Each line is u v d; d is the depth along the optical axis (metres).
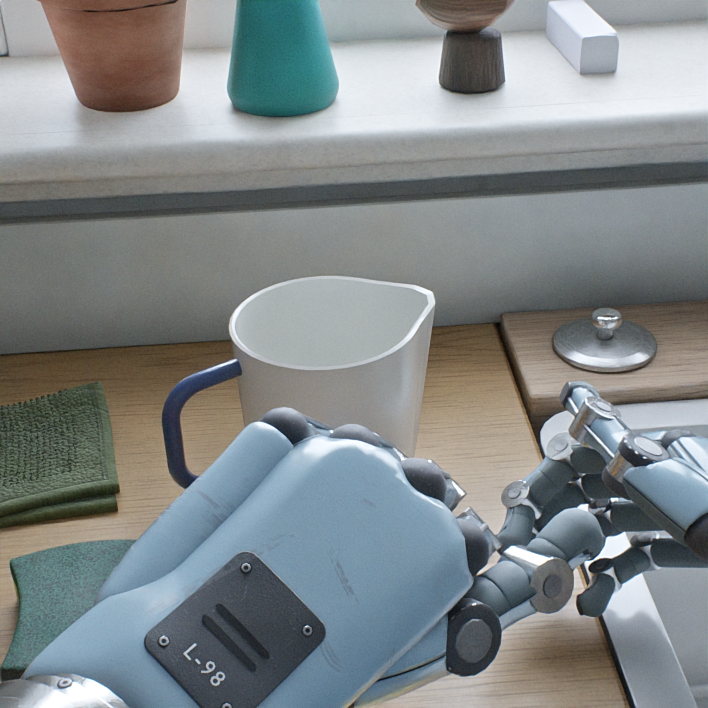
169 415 0.644
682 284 0.884
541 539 0.407
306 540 0.355
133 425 0.794
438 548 0.364
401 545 0.361
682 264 0.876
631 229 0.859
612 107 0.832
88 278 0.847
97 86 0.841
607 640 0.630
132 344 0.876
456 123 0.817
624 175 0.872
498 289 0.875
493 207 0.842
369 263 0.857
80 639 0.337
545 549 0.403
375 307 0.701
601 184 0.848
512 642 0.620
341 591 0.350
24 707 0.304
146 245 0.837
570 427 0.595
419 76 0.898
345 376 0.622
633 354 0.816
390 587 0.354
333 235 0.844
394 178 0.847
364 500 0.365
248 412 0.662
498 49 0.857
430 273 0.864
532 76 0.890
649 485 0.548
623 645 0.616
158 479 0.744
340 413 0.634
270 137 0.808
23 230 0.825
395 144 0.810
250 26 0.816
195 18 0.958
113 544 0.652
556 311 0.882
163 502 0.725
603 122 0.817
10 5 0.943
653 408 0.792
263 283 0.859
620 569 0.623
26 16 0.948
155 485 0.739
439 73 0.877
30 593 0.622
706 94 0.846
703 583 0.843
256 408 0.651
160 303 0.861
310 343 0.719
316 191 0.861
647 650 0.613
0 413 0.793
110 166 0.803
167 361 0.860
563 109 0.832
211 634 0.336
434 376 0.832
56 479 0.729
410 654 0.363
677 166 0.872
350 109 0.845
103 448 0.753
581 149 0.823
